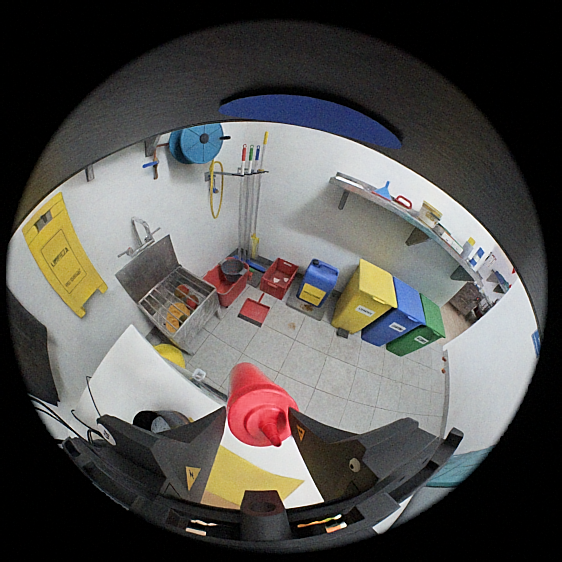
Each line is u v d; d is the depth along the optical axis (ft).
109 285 1.893
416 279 3.684
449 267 2.763
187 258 3.927
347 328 4.573
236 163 3.607
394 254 3.666
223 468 0.504
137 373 0.808
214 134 1.876
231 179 3.864
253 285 5.367
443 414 2.281
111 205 1.358
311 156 2.996
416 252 3.233
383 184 2.668
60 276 0.689
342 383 3.628
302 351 4.179
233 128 2.587
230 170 3.594
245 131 2.972
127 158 1.122
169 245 3.088
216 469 0.485
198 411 0.780
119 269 2.042
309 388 3.485
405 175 2.203
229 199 4.318
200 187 3.072
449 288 3.065
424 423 2.328
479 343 2.294
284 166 3.464
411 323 3.145
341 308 4.366
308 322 4.845
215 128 1.781
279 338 4.353
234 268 4.844
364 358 4.195
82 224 0.955
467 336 3.195
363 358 4.193
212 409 0.817
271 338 4.316
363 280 3.481
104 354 1.896
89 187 0.780
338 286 5.432
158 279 3.164
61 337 0.750
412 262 3.472
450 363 3.614
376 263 4.152
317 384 3.575
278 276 5.916
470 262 1.918
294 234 4.867
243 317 4.601
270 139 2.994
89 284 1.297
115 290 2.068
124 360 0.826
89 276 1.271
